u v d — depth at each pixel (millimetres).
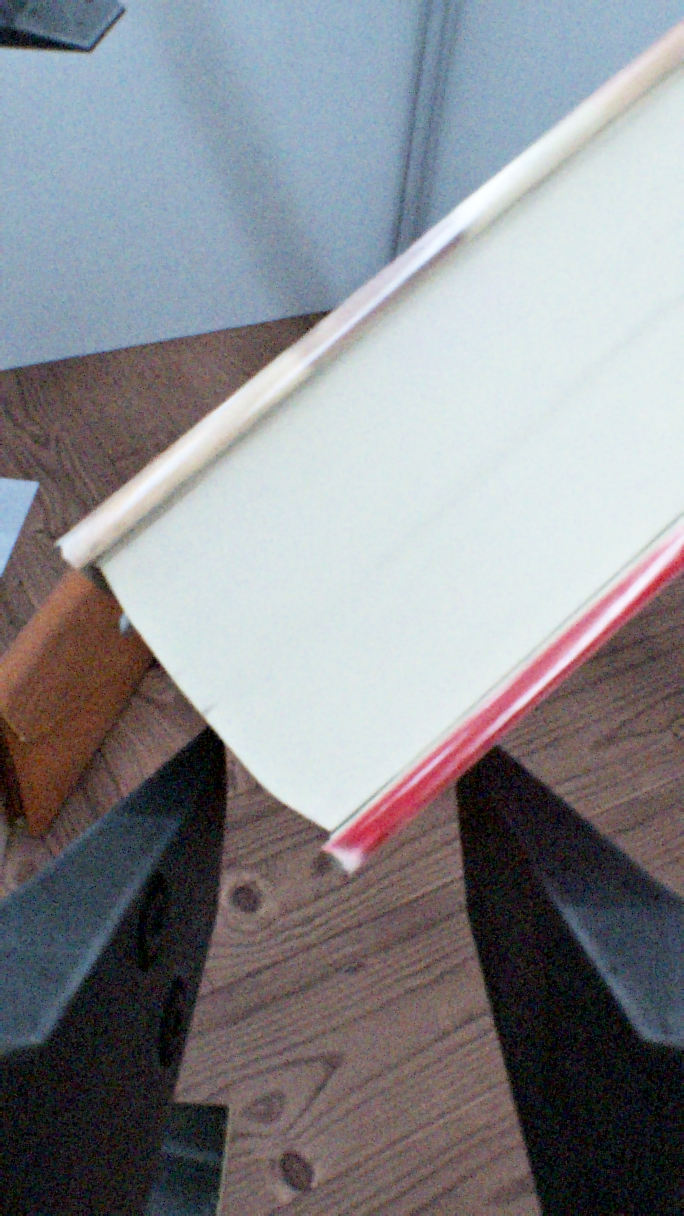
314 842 522
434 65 787
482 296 98
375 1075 442
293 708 93
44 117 695
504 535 95
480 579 94
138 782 538
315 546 95
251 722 92
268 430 96
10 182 712
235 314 868
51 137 706
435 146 834
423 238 95
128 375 810
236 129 765
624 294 99
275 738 92
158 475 91
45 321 790
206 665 93
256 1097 431
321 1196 406
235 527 95
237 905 493
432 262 95
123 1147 89
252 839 520
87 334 814
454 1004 468
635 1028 71
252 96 755
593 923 83
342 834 86
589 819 547
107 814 101
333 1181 411
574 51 678
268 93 760
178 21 697
